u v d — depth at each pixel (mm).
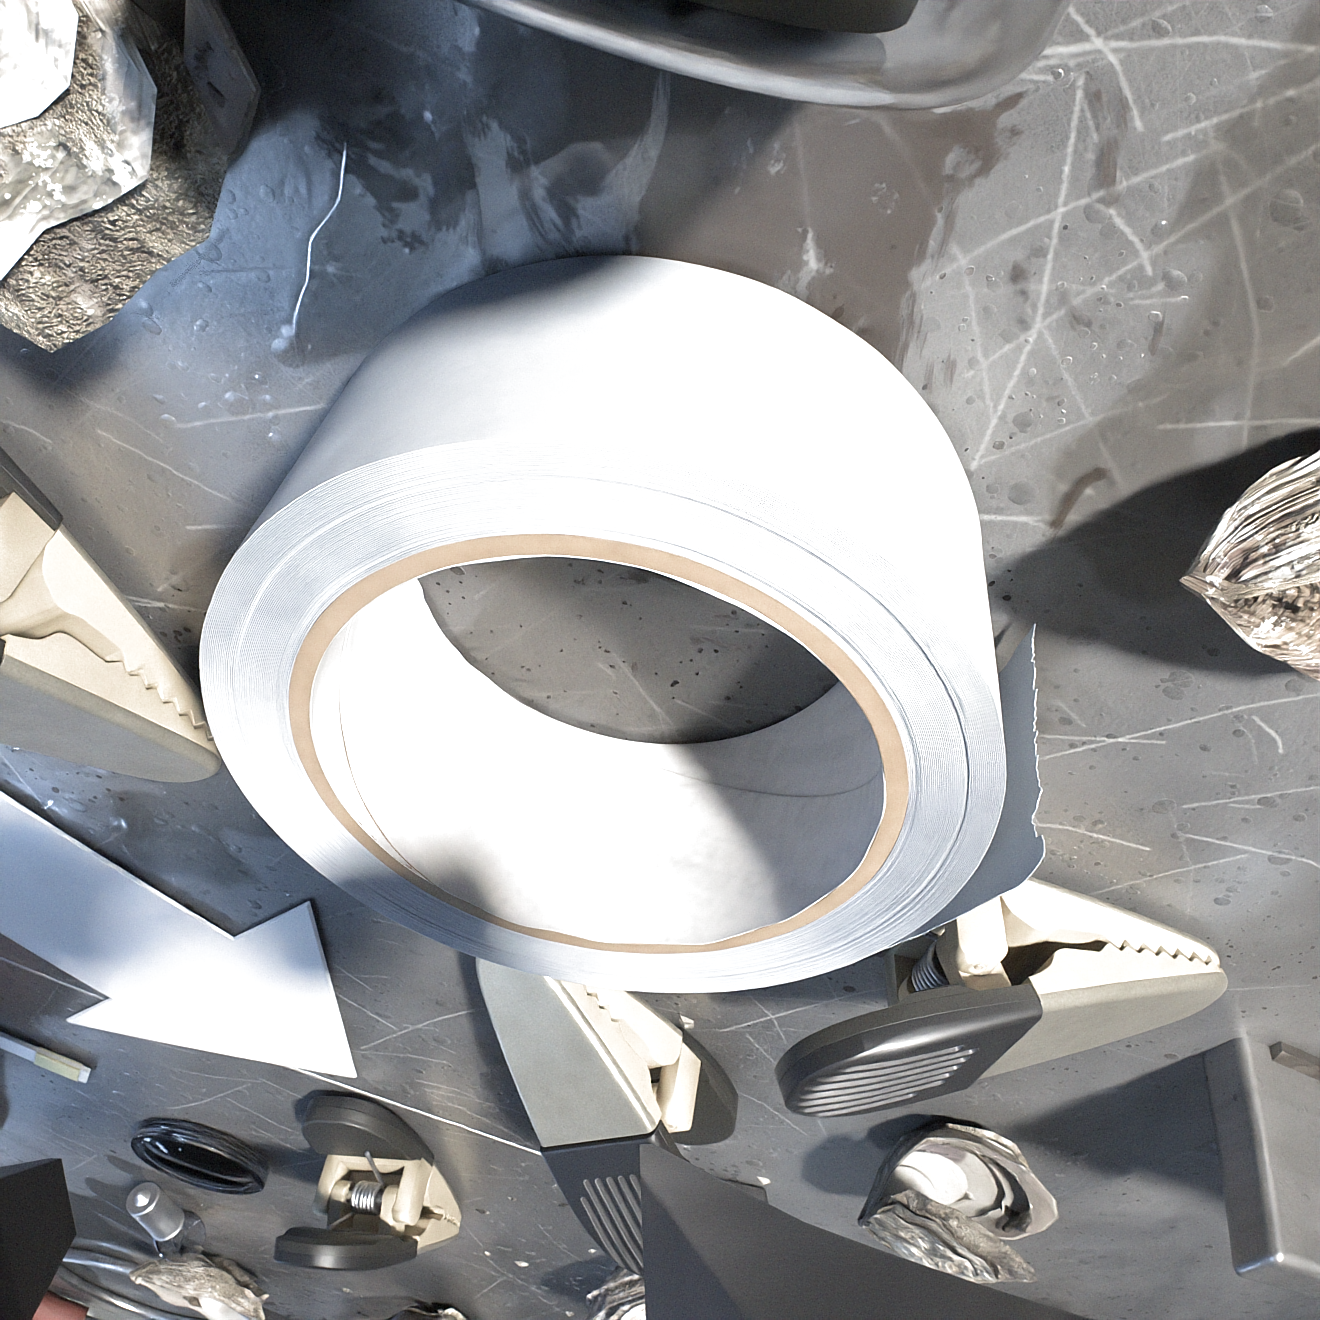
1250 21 113
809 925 168
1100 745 196
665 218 140
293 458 176
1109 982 207
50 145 108
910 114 127
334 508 123
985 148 128
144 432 177
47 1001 339
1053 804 208
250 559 130
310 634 138
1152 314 140
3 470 179
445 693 193
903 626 124
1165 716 189
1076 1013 207
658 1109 266
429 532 123
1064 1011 203
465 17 127
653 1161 113
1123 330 142
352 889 179
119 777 246
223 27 118
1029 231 135
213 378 168
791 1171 346
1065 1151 310
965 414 154
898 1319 63
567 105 132
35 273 119
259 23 129
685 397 120
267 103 137
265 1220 465
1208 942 232
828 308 145
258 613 137
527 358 125
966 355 148
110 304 125
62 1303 674
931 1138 295
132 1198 445
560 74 129
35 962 321
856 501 120
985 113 126
